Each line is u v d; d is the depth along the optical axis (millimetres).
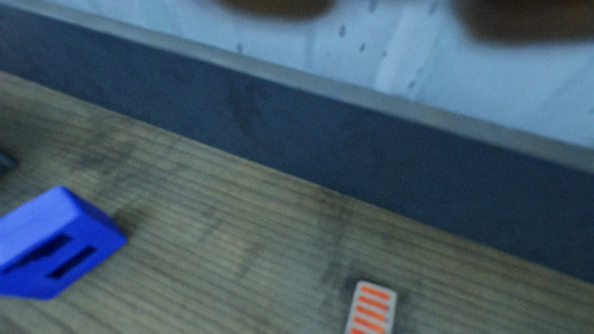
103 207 189
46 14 172
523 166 121
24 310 146
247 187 207
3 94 261
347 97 131
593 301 166
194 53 150
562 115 156
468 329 153
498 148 118
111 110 253
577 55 128
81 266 154
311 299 158
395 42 155
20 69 259
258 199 200
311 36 176
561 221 138
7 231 125
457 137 122
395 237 187
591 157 113
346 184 192
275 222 189
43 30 188
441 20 126
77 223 135
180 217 187
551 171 117
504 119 168
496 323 155
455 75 161
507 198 140
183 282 160
